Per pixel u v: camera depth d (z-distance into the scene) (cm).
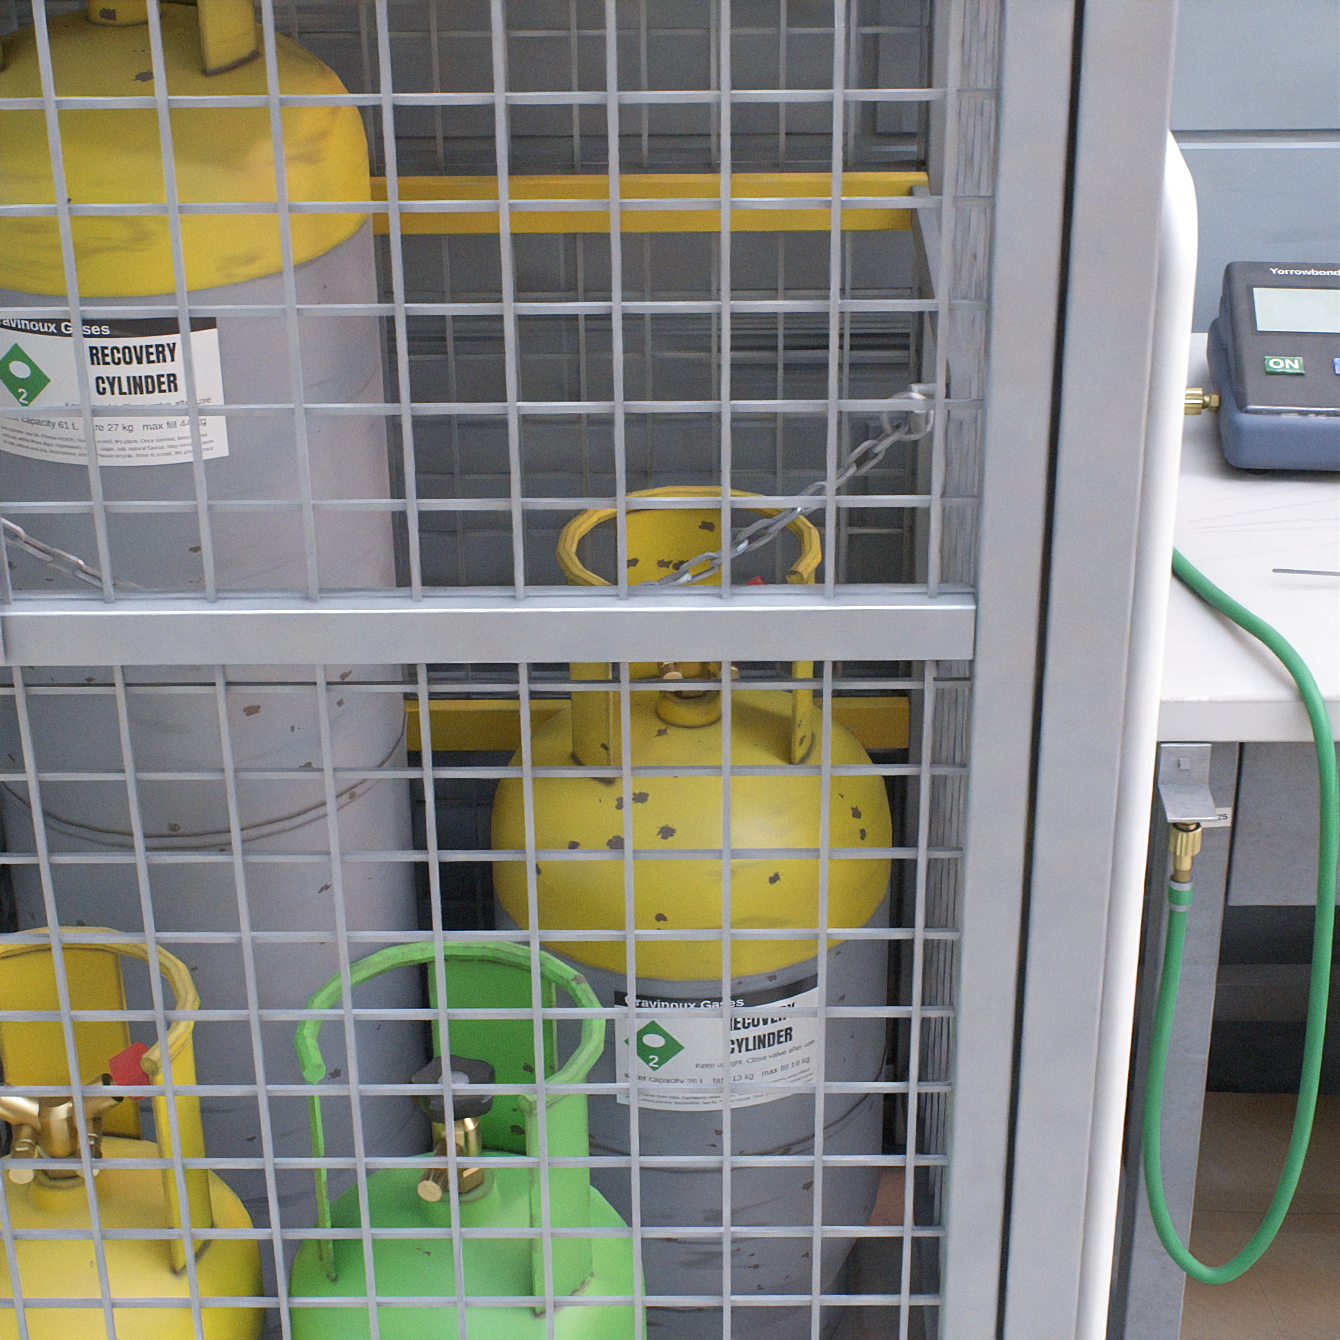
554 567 229.6
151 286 175.7
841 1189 216.3
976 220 189.9
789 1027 204.6
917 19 207.4
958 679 140.2
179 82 176.3
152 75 176.4
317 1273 177.1
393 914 209.7
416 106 210.9
